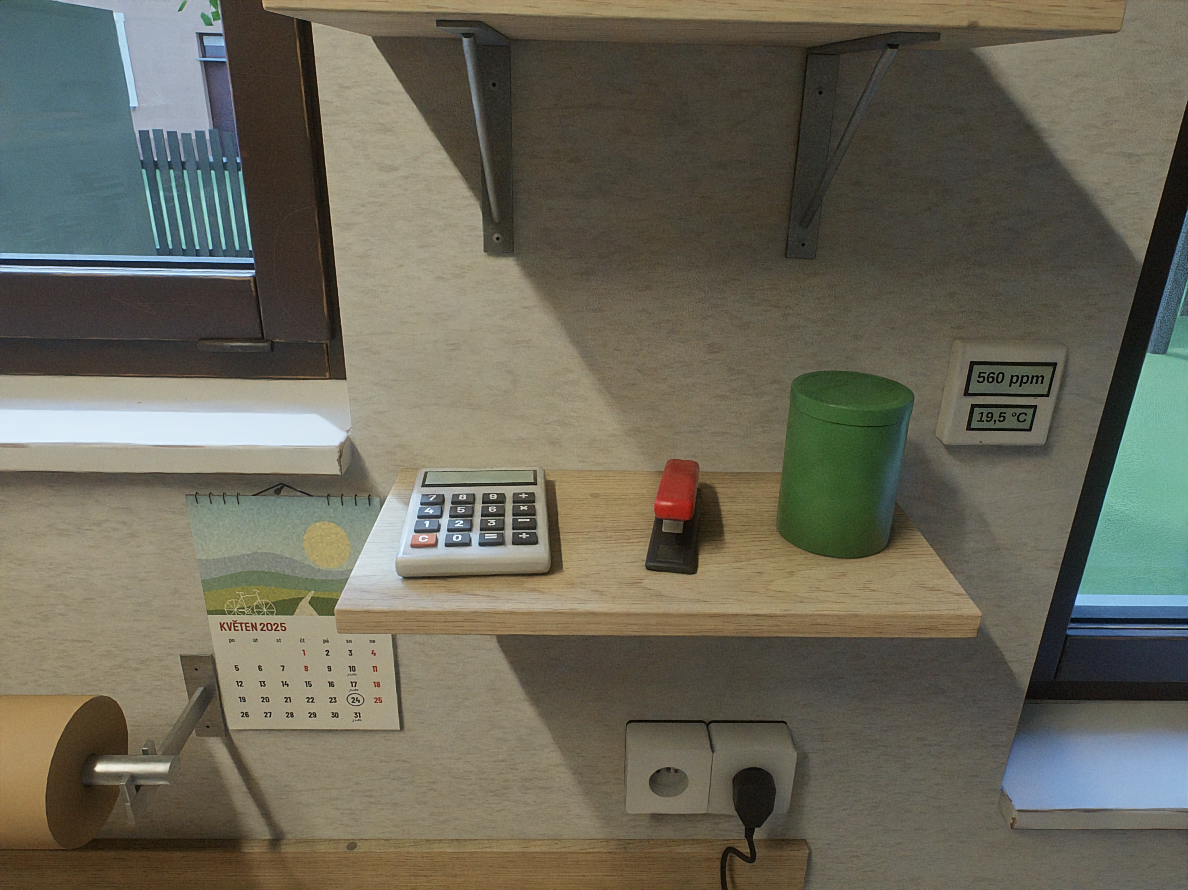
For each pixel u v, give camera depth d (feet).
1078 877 3.127
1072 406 2.393
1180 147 2.504
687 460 2.245
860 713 2.808
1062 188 2.158
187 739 2.589
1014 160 2.129
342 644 2.640
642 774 2.714
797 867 2.998
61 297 2.616
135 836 2.961
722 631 1.802
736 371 2.334
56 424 2.393
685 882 3.017
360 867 2.959
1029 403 2.309
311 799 2.910
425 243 2.182
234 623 2.602
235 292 2.620
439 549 1.880
